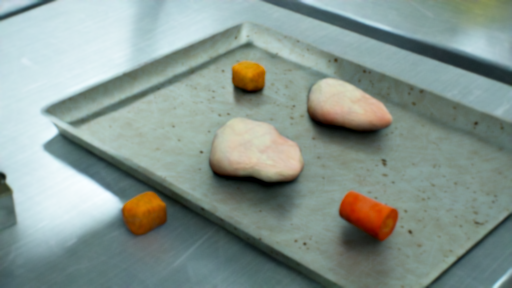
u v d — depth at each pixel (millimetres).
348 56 1117
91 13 1219
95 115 980
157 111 989
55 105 952
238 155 862
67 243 790
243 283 748
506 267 770
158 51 1121
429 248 789
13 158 907
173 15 1217
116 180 876
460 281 754
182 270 761
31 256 774
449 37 1169
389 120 942
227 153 862
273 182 859
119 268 762
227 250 785
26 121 970
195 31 1174
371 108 941
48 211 830
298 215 828
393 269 763
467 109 959
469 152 925
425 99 990
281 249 746
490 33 1181
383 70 1085
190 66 1080
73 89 1033
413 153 922
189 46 1078
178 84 1044
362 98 959
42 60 1096
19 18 1202
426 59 1112
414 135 953
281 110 995
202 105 1002
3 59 1097
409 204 845
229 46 1125
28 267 762
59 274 754
